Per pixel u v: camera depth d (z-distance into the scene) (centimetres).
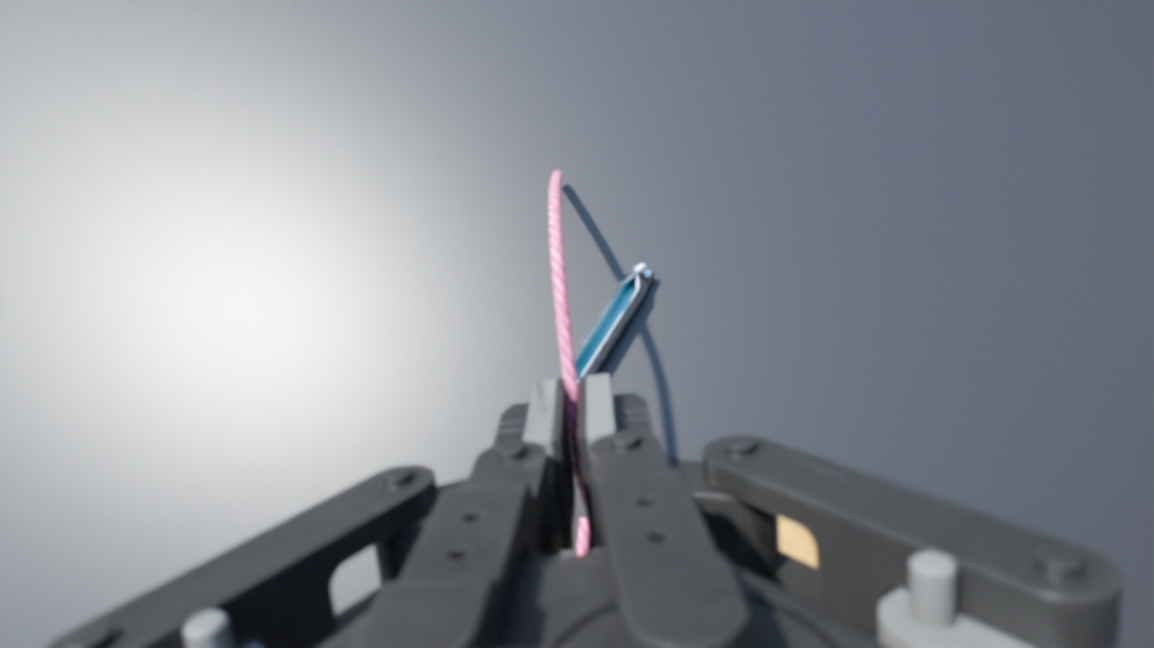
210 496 21.8
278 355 22.9
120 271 24.4
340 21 26.6
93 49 27.3
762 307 22.0
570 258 23.0
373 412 22.1
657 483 11.1
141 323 23.7
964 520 10.3
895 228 22.3
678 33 25.1
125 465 22.3
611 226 23.2
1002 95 23.3
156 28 27.3
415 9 26.5
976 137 23.0
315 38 26.5
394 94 25.5
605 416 15.3
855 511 10.8
